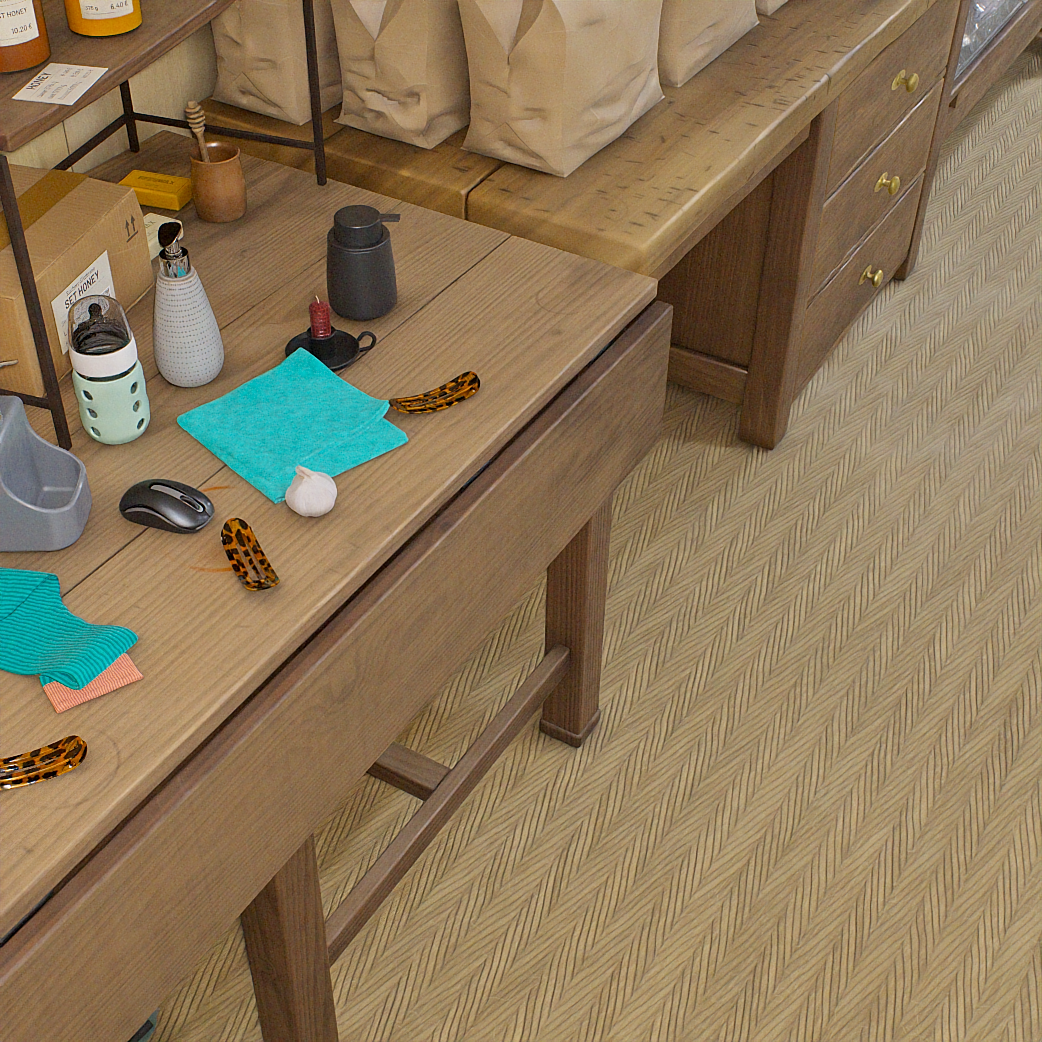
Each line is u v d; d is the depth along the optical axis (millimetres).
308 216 1937
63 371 1636
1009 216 3560
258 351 1688
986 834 2117
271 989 1660
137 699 1267
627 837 2104
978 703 2315
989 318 3199
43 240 1609
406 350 1693
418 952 1954
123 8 1484
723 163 2051
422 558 1456
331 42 2108
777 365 2697
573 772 2196
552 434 1632
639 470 2767
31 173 1729
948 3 2830
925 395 2970
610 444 1801
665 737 2252
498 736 1978
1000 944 1975
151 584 1380
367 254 1680
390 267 1713
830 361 3061
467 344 1704
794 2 2530
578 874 2054
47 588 1368
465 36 1969
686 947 1965
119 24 1490
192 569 1397
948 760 2224
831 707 2305
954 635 2433
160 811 1207
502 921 1993
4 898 1108
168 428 1571
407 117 2058
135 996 1258
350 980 1920
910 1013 1893
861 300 3031
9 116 1350
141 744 1227
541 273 1831
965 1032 1873
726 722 2278
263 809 1344
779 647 2406
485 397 1622
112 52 1467
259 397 1600
